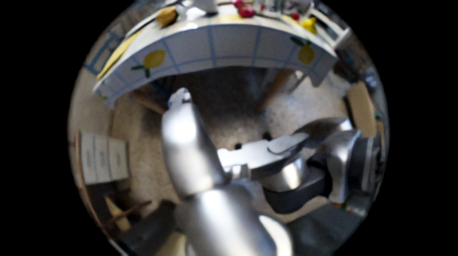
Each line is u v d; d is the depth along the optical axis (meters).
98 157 0.352
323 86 0.945
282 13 0.107
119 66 0.128
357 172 0.052
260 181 0.173
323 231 0.290
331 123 0.190
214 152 0.067
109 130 0.823
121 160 0.675
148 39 0.127
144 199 0.745
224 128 0.859
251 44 0.177
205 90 0.914
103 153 0.429
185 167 0.056
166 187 0.780
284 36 0.138
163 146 0.060
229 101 0.895
